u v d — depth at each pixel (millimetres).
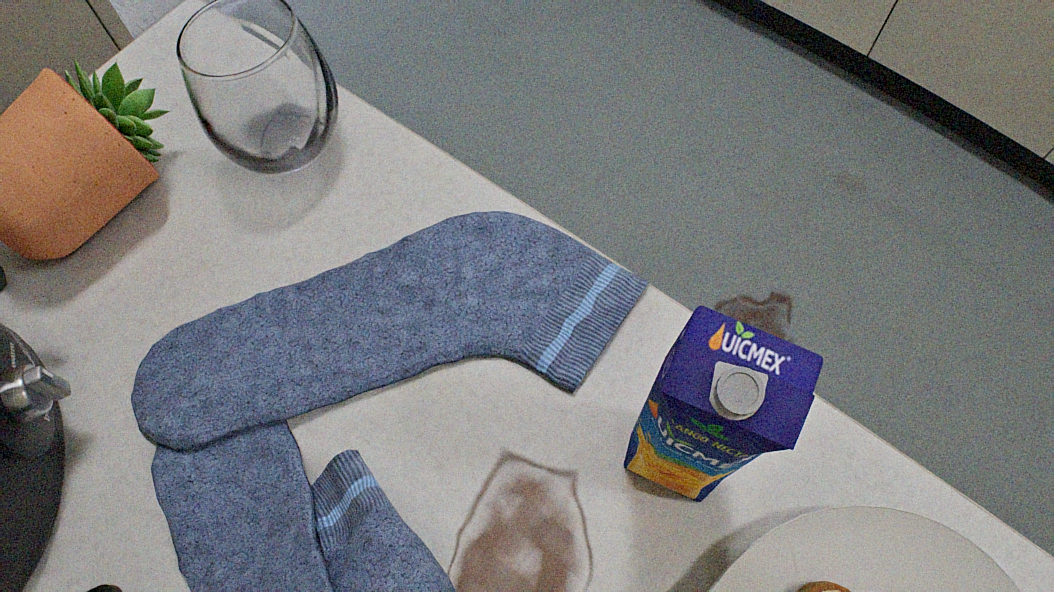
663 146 1369
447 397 386
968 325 1192
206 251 429
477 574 344
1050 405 1122
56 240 385
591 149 1368
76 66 383
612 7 1542
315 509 347
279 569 321
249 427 366
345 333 394
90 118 370
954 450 1095
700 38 1498
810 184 1326
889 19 1232
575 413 380
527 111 1412
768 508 356
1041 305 1206
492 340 391
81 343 403
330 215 438
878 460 365
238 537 344
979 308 1206
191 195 448
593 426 377
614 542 351
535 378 390
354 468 339
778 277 1239
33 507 333
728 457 244
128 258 428
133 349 401
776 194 1317
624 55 1476
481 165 1355
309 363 386
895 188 1321
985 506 1053
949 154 1357
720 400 211
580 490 362
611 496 361
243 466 361
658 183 1330
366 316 398
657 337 399
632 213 1302
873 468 363
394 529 322
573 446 373
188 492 356
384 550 316
